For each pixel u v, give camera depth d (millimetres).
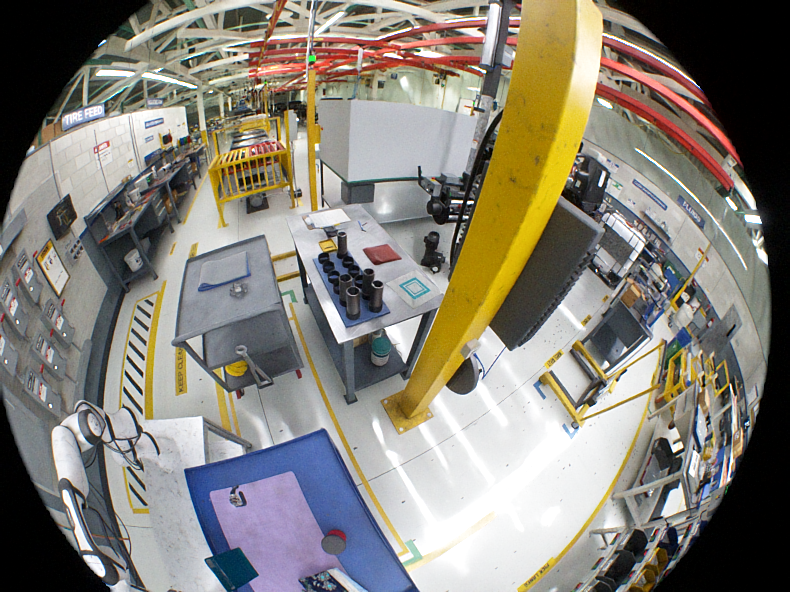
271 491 617
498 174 470
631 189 4075
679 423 859
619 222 2622
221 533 458
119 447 372
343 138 2046
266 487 623
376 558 501
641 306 1581
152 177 2535
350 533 559
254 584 343
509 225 503
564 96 230
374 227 1608
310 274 1246
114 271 1806
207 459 782
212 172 2562
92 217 1172
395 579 443
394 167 2393
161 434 762
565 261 517
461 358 1031
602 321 1906
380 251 1412
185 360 1713
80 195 896
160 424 793
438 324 932
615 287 3057
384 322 1083
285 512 575
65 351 744
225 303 1129
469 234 636
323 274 1236
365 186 3109
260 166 3880
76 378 829
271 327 1462
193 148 4507
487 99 1548
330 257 1333
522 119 342
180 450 747
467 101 8265
